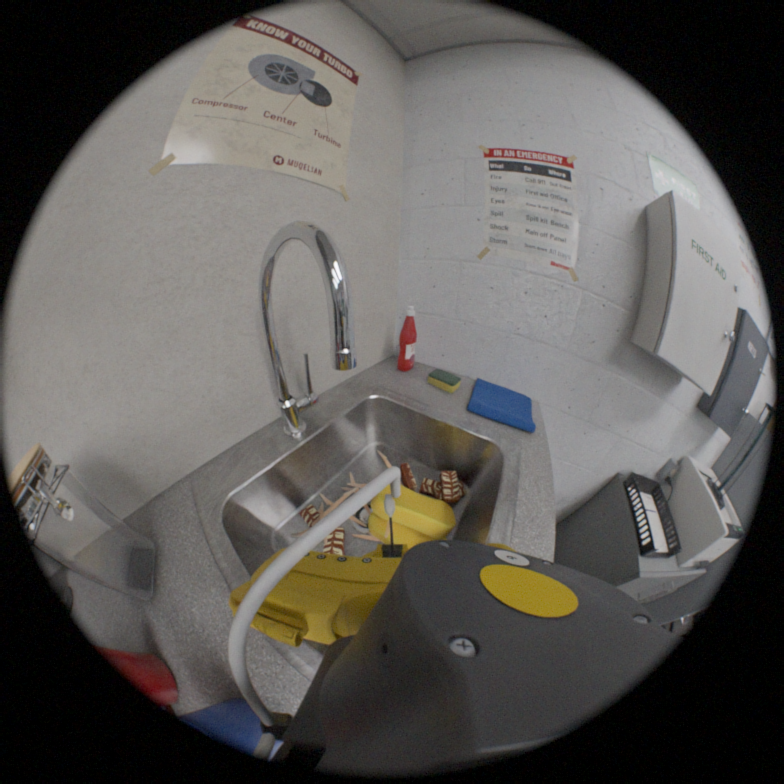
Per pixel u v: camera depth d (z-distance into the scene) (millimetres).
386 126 222
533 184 212
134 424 106
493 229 364
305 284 342
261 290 206
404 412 466
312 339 414
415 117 210
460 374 643
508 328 477
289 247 272
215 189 100
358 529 319
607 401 316
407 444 500
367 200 359
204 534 125
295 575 72
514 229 327
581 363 356
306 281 340
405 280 611
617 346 253
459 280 505
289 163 160
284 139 113
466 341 580
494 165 237
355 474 453
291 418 324
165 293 120
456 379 529
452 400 486
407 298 640
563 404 433
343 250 383
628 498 190
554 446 491
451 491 348
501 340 506
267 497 268
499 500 224
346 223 350
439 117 182
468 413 435
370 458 505
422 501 319
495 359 542
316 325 410
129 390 97
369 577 79
